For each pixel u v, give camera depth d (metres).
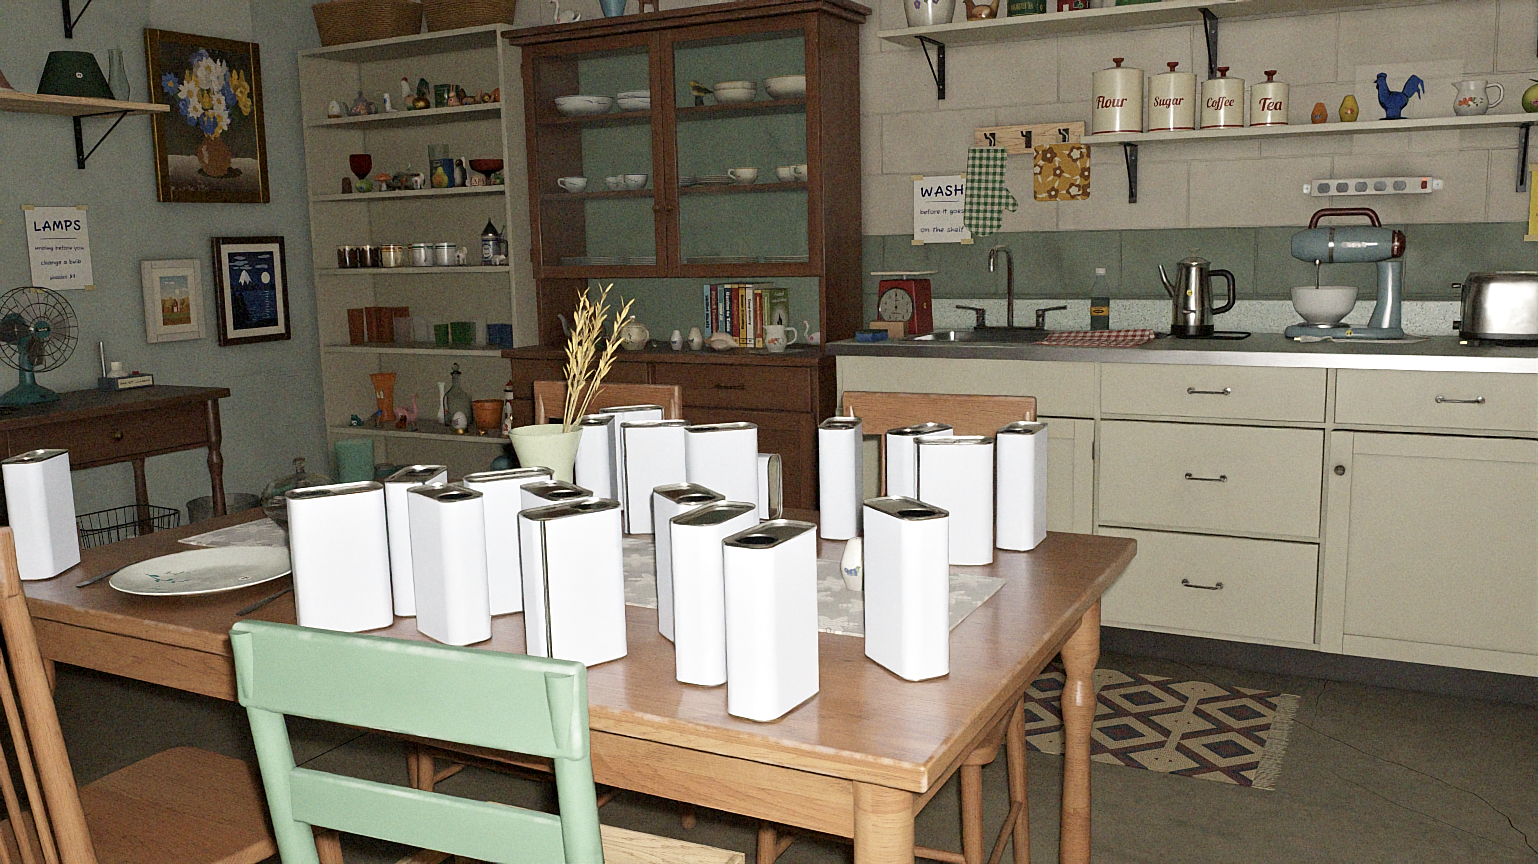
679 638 1.324
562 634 1.362
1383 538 3.190
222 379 4.860
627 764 1.344
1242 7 3.537
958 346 3.605
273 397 5.083
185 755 1.923
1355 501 3.209
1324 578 3.265
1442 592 3.144
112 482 4.466
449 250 5.081
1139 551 3.482
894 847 1.193
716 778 1.292
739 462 1.944
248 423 4.980
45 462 1.814
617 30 4.278
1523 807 2.606
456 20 4.697
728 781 1.286
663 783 1.325
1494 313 3.300
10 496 1.792
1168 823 2.589
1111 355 3.405
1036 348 3.499
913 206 4.260
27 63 4.106
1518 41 3.376
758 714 1.219
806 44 3.997
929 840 2.547
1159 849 2.482
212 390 4.217
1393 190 3.542
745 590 1.204
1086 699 1.896
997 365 3.613
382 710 1.056
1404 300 3.598
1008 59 4.033
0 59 4.026
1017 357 3.528
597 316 1.902
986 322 4.177
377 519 1.528
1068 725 1.915
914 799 1.263
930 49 4.149
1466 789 2.699
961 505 1.763
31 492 1.794
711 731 1.213
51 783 1.410
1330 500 3.229
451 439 4.962
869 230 4.348
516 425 4.620
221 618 1.608
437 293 5.287
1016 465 1.828
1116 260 3.971
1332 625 3.273
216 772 1.858
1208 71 3.749
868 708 1.250
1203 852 2.464
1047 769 2.868
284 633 1.088
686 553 1.302
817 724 1.212
